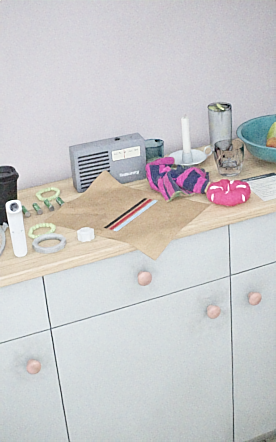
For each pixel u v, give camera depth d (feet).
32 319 6.460
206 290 7.024
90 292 6.573
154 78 7.653
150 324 6.932
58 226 6.819
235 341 7.386
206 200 7.027
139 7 7.315
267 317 7.425
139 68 7.553
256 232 6.992
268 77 8.132
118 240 6.509
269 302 7.363
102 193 7.308
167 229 6.602
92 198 7.238
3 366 6.525
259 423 7.949
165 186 7.111
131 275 6.662
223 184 7.045
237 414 7.774
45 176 7.611
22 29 6.978
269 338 7.540
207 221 6.686
